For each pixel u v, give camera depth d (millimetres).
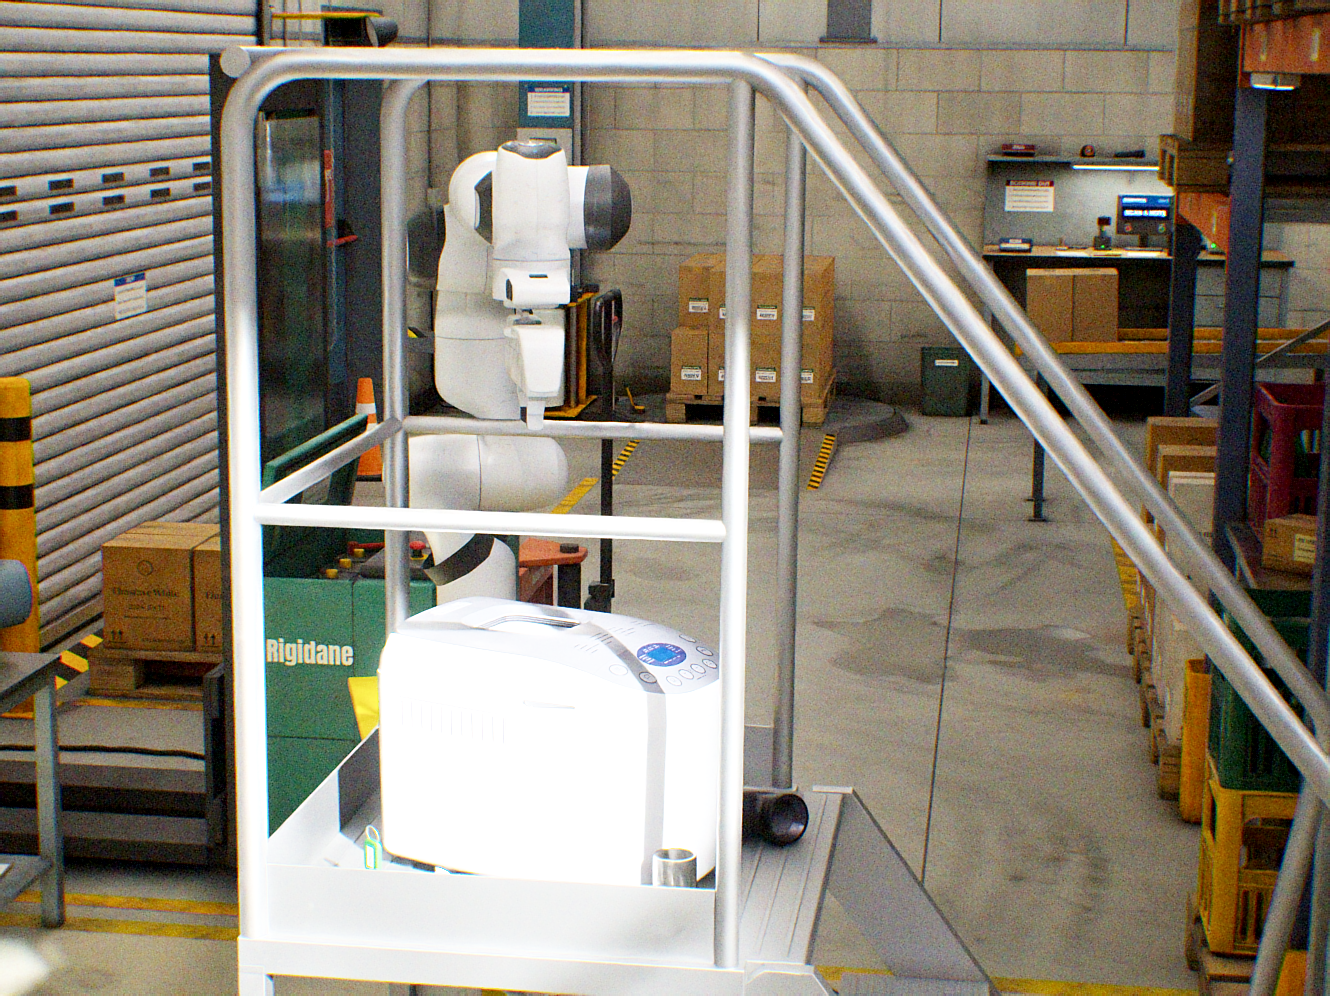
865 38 13058
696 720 2583
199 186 8998
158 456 8703
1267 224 12916
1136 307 13131
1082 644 7929
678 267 13465
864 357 13403
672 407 12171
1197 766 6032
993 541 9620
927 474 11166
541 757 2587
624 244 13487
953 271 13239
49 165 7580
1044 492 10728
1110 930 5316
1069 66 12939
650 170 13386
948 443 12080
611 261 13516
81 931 5249
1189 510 6516
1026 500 10526
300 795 5378
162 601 7114
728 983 2440
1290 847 2962
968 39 12992
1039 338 2888
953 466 11394
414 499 3235
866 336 13380
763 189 13311
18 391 6787
